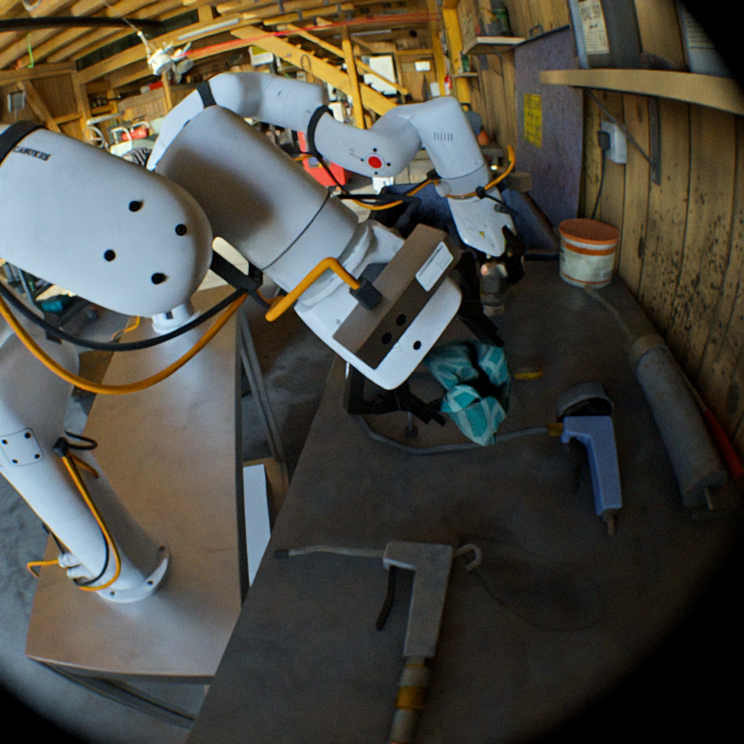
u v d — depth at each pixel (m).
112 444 0.682
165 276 0.207
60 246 0.186
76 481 0.334
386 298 0.252
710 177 0.391
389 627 0.310
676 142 0.473
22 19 3.564
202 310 1.090
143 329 1.052
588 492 0.381
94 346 0.231
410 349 0.331
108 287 0.199
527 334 0.663
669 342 0.578
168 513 0.541
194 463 0.625
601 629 0.239
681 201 0.498
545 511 0.379
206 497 0.563
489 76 2.377
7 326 0.378
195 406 0.750
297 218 0.275
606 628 0.237
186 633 0.374
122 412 0.761
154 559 0.453
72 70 7.182
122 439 0.692
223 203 0.267
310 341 2.448
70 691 0.782
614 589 0.269
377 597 0.341
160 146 0.770
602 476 0.363
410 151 0.565
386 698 0.245
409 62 8.897
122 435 0.701
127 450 0.666
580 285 0.759
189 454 0.644
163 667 0.331
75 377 0.226
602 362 0.559
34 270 0.189
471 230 0.642
